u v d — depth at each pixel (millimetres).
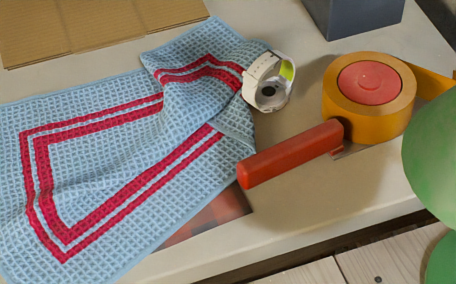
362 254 781
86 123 930
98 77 984
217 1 1072
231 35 1022
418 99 941
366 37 1015
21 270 802
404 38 1011
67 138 916
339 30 998
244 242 818
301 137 847
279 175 874
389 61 909
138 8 1057
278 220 835
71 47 1012
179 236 825
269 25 1036
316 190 858
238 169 829
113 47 1019
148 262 807
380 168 875
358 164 880
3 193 867
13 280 795
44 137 917
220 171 876
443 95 543
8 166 891
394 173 870
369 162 881
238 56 970
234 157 889
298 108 938
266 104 928
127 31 1028
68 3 1069
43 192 859
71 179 872
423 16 1037
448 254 756
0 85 982
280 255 882
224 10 1059
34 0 1076
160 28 1031
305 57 994
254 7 1061
